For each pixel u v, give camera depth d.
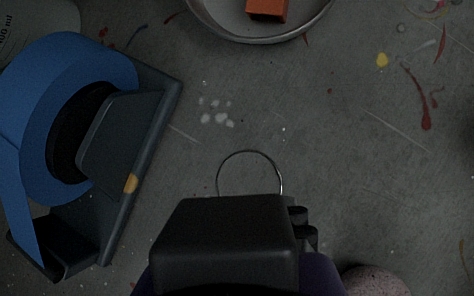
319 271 0.093
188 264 0.067
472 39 0.204
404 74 0.219
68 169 0.186
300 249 0.135
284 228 0.074
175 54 0.256
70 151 0.181
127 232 0.276
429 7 0.210
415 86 0.218
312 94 0.235
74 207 0.270
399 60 0.218
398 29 0.217
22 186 0.163
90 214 0.266
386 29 0.220
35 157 0.162
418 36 0.214
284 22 0.229
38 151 0.163
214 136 0.253
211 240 0.070
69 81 0.162
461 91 0.210
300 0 0.228
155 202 0.268
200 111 0.255
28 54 0.158
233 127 0.249
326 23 0.229
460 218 0.215
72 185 0.208
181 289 0.068
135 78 0.220
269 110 0.243
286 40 0.237
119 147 0.220
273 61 0.240
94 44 0.180
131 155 0.242
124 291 0.282
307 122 0.237
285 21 0.229
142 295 0.086
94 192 0.263
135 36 0.264
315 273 0.092
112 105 0.189
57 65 0.155
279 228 0.074
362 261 0.234
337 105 0.231
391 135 0.224
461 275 0.216
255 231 0.073
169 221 0.083
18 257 0.315
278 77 0.240
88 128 0.187
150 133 0.248
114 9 0.267
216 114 0.252
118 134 0.211
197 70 0.253
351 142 0.231
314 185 0.239
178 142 0.260
